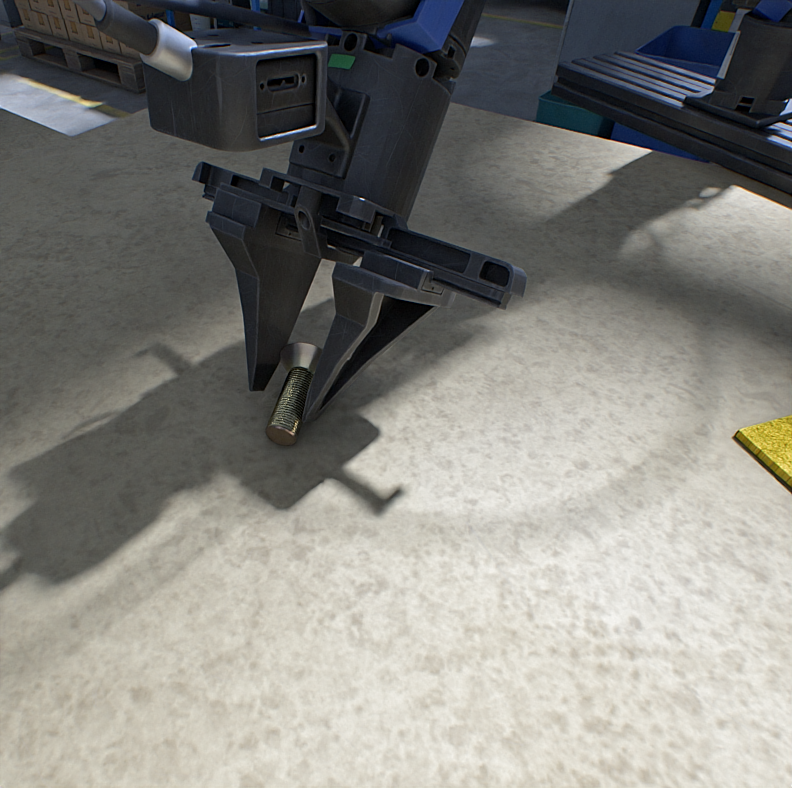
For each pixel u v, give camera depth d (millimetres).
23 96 3255
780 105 467
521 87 3260
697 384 312
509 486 267
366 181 229
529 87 3259
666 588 232
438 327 348
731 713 200
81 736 197
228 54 158
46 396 311
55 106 3141
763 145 460
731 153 483
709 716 200
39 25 3573
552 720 199
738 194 460
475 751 193
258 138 175
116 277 388
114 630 222
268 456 281
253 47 168
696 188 468
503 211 445
